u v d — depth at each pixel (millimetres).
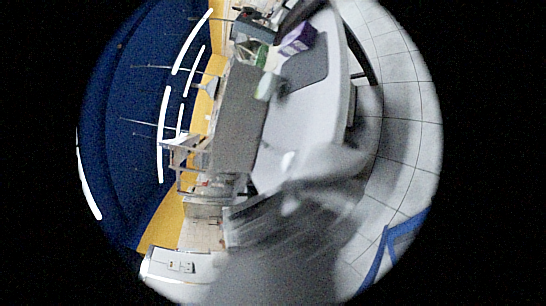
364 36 425
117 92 592
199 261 724
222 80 4399
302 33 198
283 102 361
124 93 834
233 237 51
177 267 460
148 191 1968
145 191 1811
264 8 1420
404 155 278
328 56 175
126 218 704
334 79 165
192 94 4075
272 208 75
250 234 54
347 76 161
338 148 153
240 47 901
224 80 4260
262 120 505
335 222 54
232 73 405
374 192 440
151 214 1418
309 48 230
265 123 492
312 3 133
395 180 310
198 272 545
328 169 139
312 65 226
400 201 222
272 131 405
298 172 149
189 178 3795
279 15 491
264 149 446
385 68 356
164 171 3174
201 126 4553
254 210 89
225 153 476
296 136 265
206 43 3112
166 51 1537
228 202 2404
